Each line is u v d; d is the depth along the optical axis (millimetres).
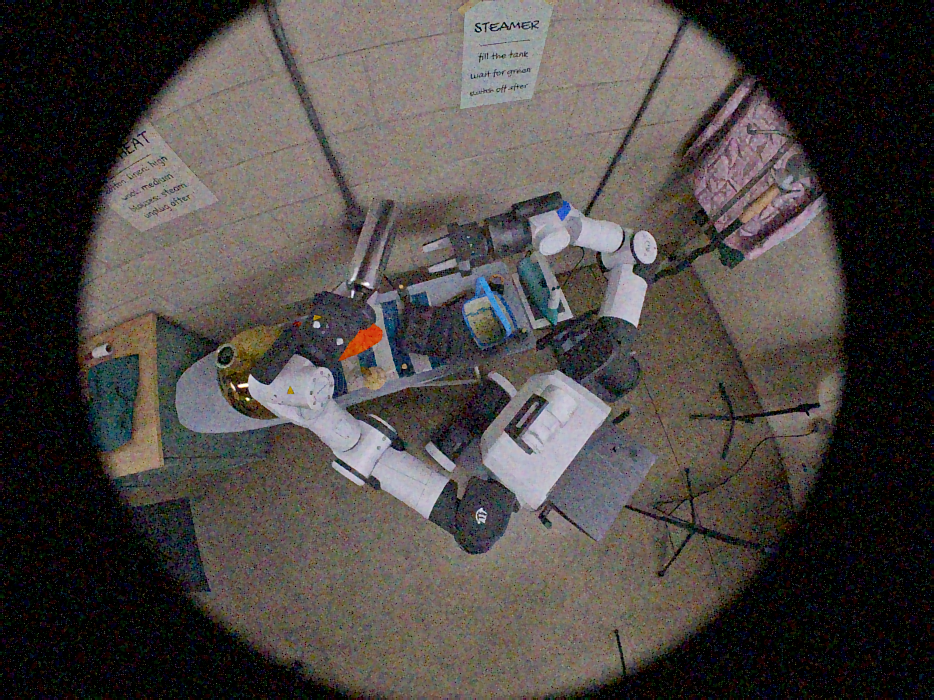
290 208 1040
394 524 1816
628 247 756
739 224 897
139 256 965
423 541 1790
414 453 1939
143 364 1177
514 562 1758
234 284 1297
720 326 2206
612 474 613
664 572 1683
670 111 1115
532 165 1210
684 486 1880
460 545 673
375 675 1543
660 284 2300
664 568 1672
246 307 1482
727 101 1038
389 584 1714
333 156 901
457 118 927
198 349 1521
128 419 1078
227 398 911
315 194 1023
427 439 1965
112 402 1094
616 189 1524
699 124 1219
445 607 1680
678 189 1685
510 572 1741
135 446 1076
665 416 2014
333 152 903
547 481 623
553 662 1577
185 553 1705
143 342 1205
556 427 579
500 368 2102
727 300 2117
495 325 1234
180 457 1199
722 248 1626
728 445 1897
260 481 1871
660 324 2205
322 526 1803
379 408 2018
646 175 1479
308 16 565
